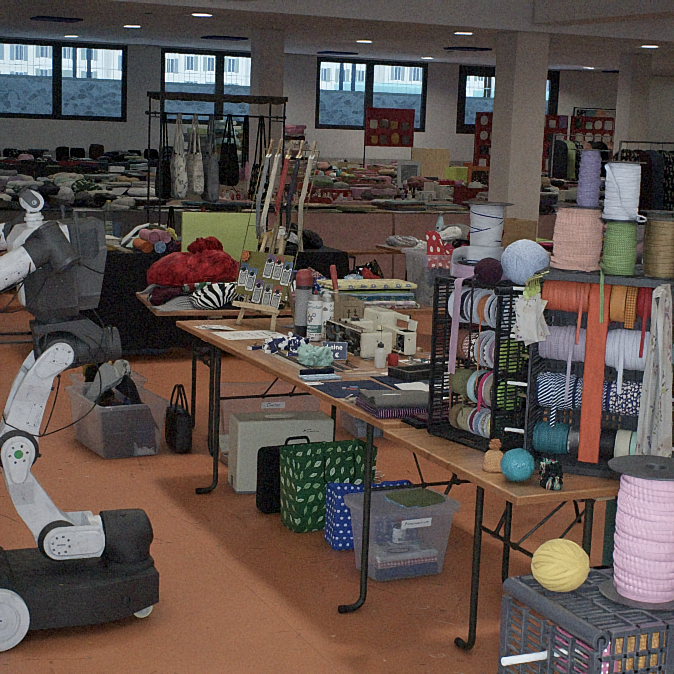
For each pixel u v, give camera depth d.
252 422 6.151
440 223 10.583
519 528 5.822
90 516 4.603
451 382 4.207
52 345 4.404
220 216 7.226
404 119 24.604
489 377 4.083
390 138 24.548
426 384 4.991
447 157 22.101
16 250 4.134
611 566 1.831
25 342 9.891
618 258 3.682
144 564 4.610
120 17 17.008
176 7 10.881
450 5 11.684
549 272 3.740
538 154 12.385
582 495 3.634
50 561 4.658
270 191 6.251
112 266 9.114
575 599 1.711
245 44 22.380
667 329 3.546
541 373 3.884
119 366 7.376
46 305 4.341
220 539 5.514
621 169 3.651
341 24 16.732
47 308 4.346
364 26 16.933
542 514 6.045
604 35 12.390
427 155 21.941
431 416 4.221
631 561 1.685
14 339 10.045
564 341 3.812
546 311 3.933
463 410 4.203
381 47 21.686
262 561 5.262
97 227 4.362
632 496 1.680
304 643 4.459
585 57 22.344
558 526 5.873
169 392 8.363
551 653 1.676
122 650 4.343
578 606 1.686
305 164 24.577
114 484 6.263
